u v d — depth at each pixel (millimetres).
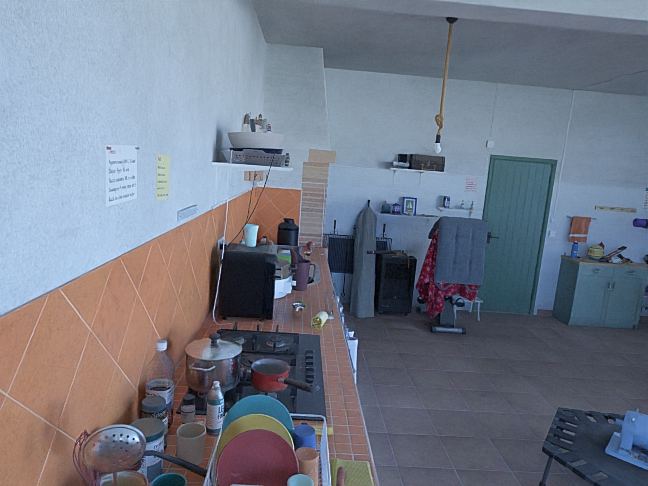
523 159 5997
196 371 1613
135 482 1046
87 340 1066
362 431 1562
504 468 2947
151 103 1417
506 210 6116
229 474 1146
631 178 6104
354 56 5014
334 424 1592
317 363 2044
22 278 813
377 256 6123
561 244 6219
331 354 2174
